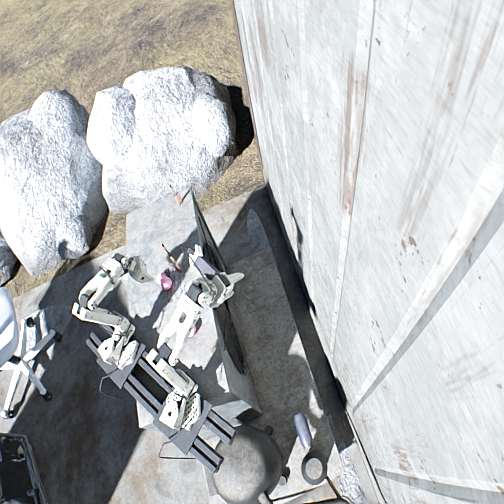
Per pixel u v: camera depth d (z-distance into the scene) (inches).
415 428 21.27
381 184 16.29
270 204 83.31
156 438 56.34
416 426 20.95
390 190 15.47
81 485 51.20
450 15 8.10
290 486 47.33
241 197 85.15
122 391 61.00
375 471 44.28
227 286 28.20
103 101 73.10
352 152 19.26
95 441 55.71
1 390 60.47
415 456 22.88
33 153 68.40
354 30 13.92
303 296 69.95
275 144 47.64
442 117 10.03
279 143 43.77
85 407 59.17
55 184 72.19
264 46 34.59
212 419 30.51
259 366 57.52
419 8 9.26
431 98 10.27
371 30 13.05
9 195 66.09
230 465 36.62
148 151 77.33
